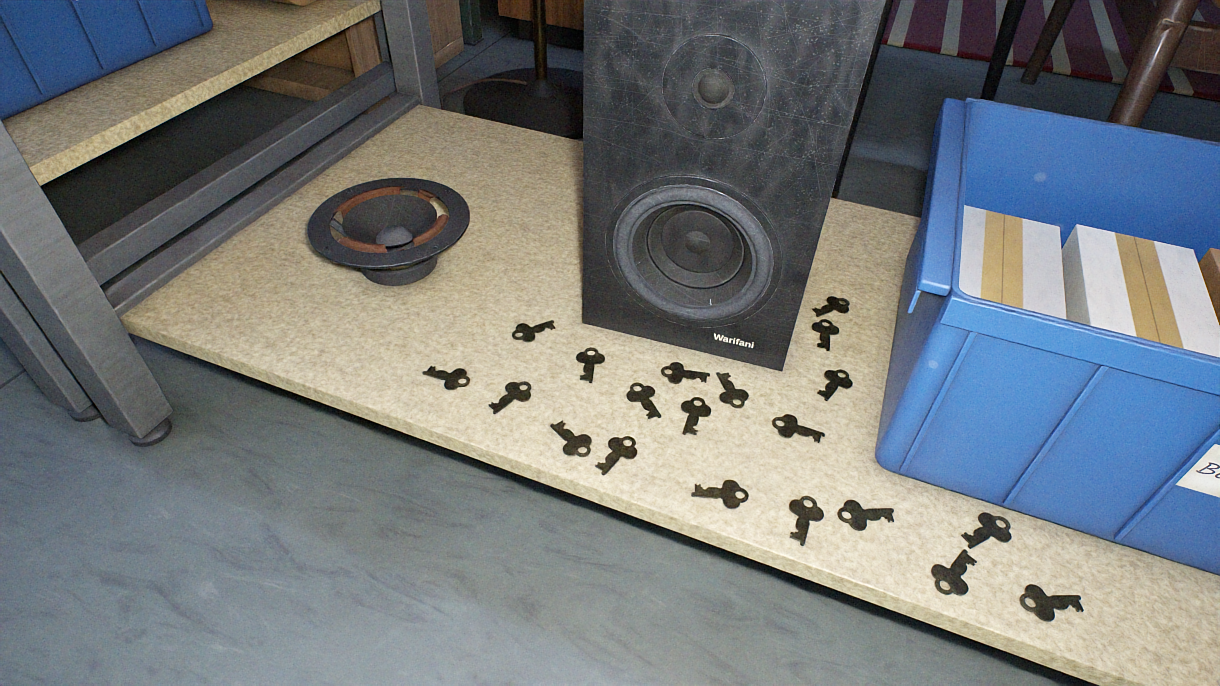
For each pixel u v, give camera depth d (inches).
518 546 24.81
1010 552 19.05
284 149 33.66
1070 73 56.80
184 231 37.68
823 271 27.88
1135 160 23.38
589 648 22.30
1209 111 52.98
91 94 27.41
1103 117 51.61
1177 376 15.40
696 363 23.90
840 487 20.41
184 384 29.79
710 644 22.52
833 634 22.89
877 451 20.80
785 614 23.32
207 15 31.87
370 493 26.19
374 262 23.80
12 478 26.15
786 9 16.45
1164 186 23.55
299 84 48.69
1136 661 17.01
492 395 22.55
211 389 29.64
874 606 23.63
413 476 26.80
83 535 24.56
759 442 21.52
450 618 22.85
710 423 22.00
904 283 26.38
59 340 23.59
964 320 16.48
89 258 26.33
